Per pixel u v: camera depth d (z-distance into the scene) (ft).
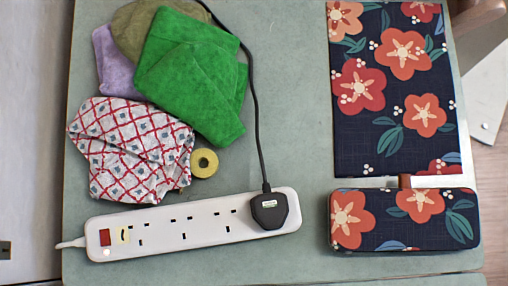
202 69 2.072
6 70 1.880
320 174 2.134
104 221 1.977
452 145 2.153
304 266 2.045
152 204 2.106
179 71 1.983
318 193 2.115
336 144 2.153
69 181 2.129
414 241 1.960
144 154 2.046
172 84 2.007
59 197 2.413
